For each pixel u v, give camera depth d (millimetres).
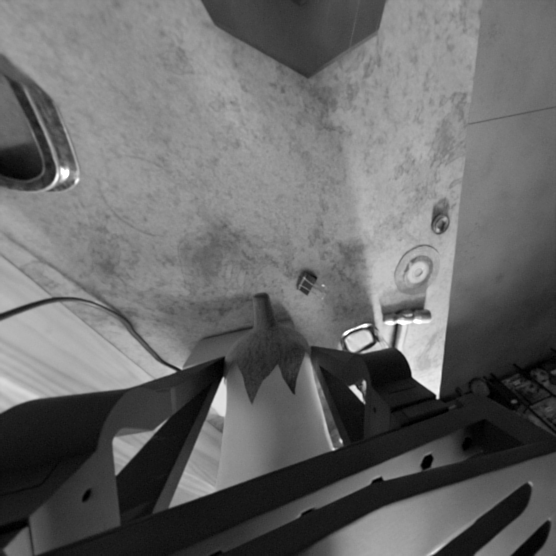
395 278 345
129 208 207
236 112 194
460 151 271
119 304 248
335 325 362
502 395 2384
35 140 156
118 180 195
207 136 197
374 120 228
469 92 240
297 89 198
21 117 162
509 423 53
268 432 92
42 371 200
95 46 155
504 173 1267
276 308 311
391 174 261
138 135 184
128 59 162
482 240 1488
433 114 241
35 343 201
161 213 216
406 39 202
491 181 1269
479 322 2000
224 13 159
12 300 194
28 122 151
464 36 213
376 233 296
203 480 341
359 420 91
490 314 1985
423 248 331
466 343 2125
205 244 242
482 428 55
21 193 182
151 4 153
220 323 298
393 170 259
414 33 201
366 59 201
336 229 277
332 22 177
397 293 365
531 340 2508
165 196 210
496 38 919
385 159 250
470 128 1079
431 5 195
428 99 232
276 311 314
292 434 96
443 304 414
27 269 208
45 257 207
